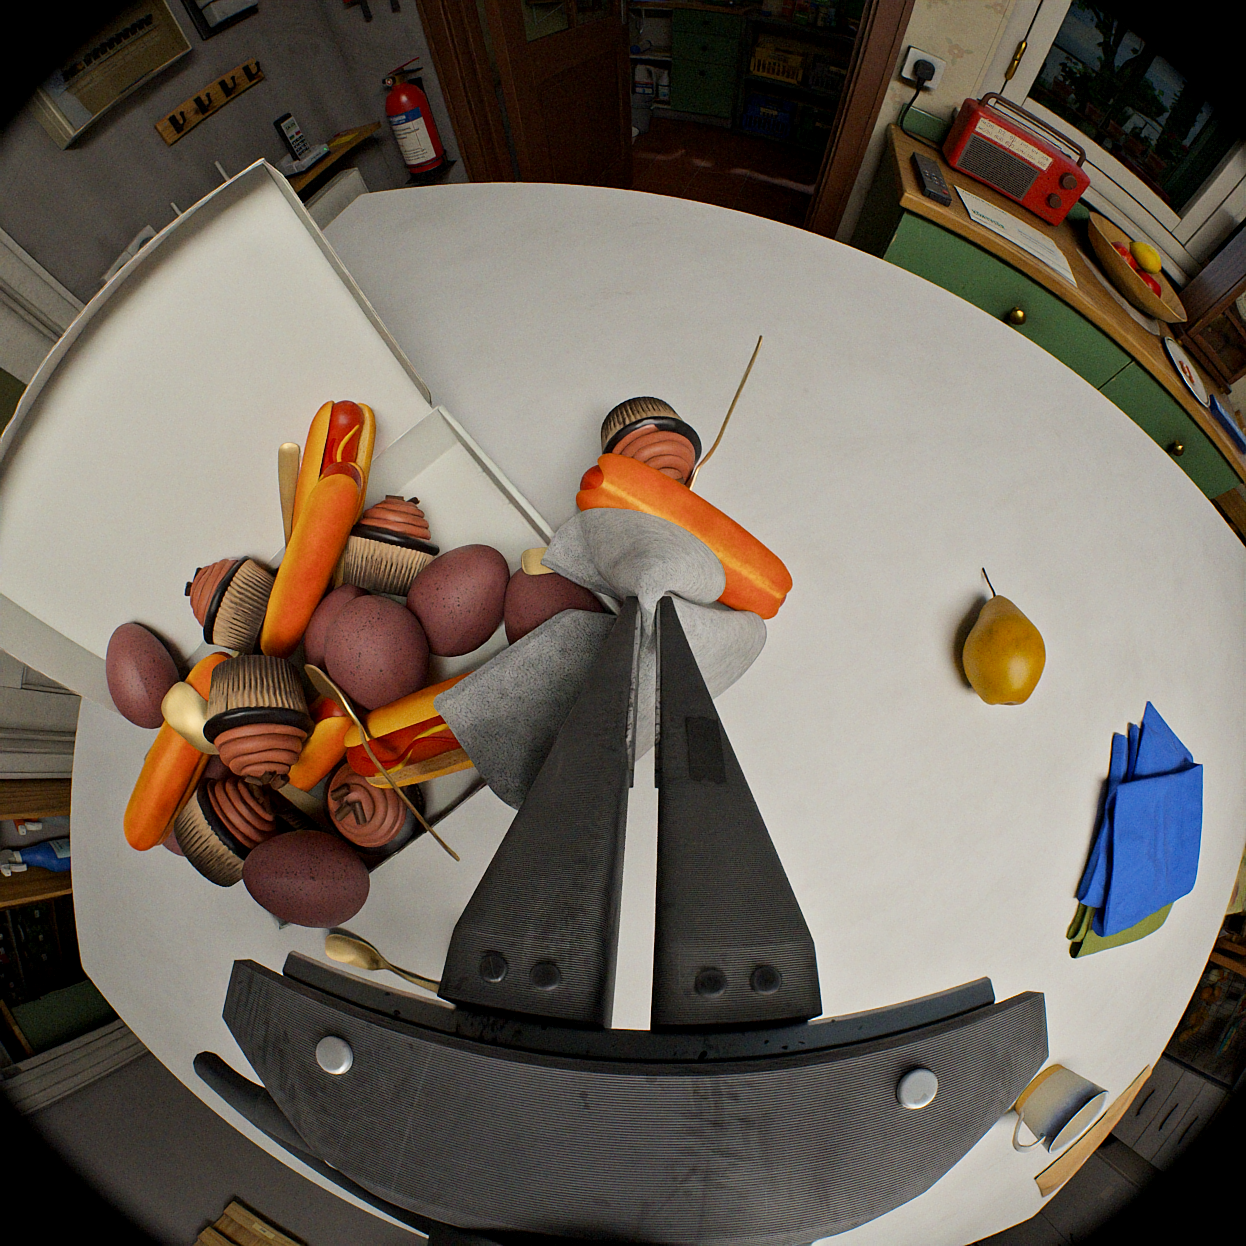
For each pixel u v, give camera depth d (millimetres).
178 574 224
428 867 271
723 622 205
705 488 316
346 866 201
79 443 131
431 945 258
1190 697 255
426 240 395
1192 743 244
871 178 625
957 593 294
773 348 341
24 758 393
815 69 1135
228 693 175
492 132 778
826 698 284
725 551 253
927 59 278
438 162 798
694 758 89
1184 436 399
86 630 183
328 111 557
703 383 334
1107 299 365
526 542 311
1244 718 233
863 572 300
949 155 402
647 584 145
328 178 719
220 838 169
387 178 896
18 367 265
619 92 1046
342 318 208
